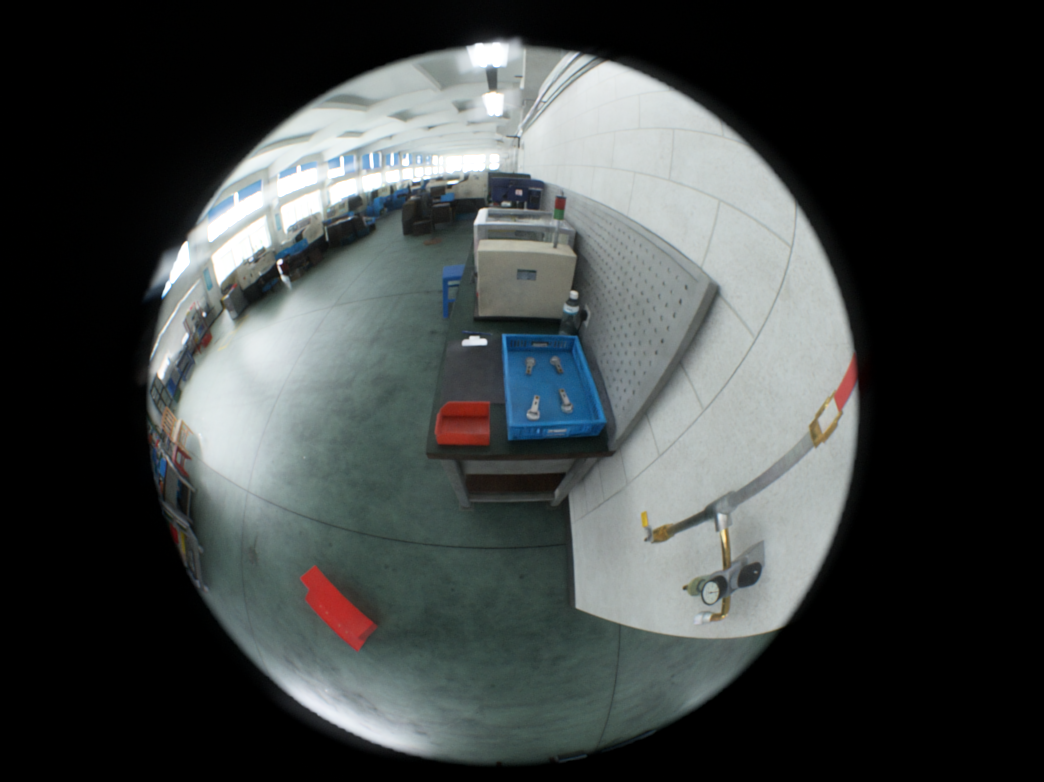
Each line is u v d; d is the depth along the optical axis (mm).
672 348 438
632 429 673
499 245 897
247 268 2716
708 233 267
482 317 1128
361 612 859
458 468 978
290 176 4603
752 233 147
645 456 621
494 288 1005
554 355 1011
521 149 2498
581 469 963
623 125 306
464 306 1226
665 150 234
